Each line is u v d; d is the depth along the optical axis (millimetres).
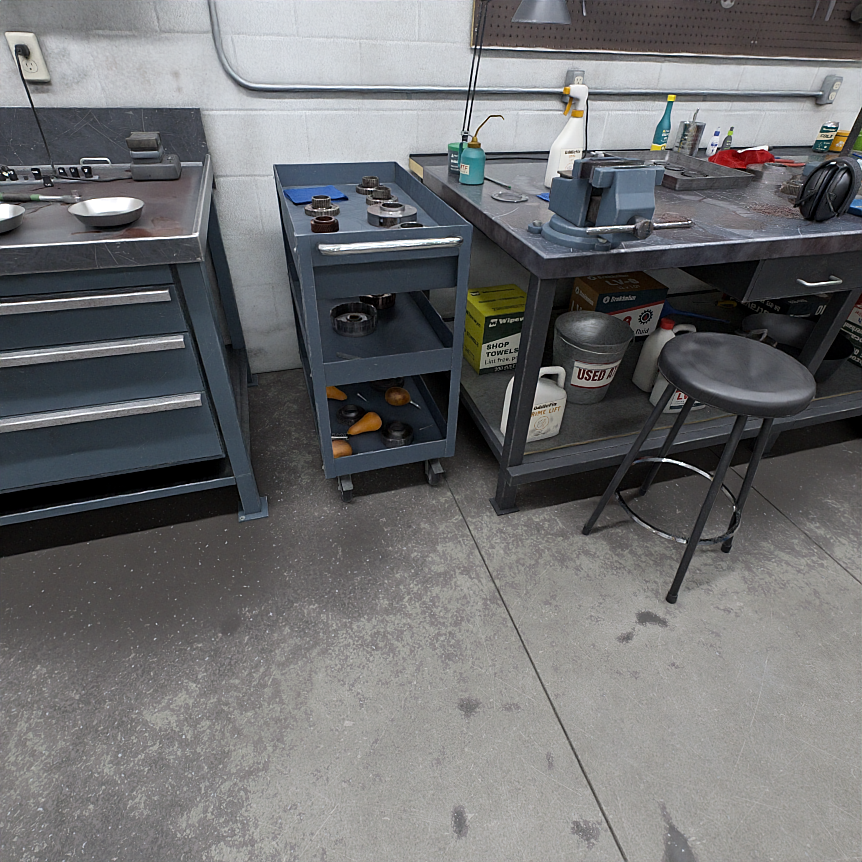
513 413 1459
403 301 1843
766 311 2421
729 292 1427
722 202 1539
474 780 1078
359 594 1423
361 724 1157
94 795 1035
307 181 1762
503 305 1903
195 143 1710
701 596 1455
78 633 1305
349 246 1107
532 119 2007
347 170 1779
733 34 2022
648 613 1406
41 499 1423
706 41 2007
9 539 1532
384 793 1054
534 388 1401
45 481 1346
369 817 1021
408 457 1642
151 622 1336
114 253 1049
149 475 1512
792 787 1087
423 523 1636
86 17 1475
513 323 1885
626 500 1748
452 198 1584
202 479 1506
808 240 1309
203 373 1332
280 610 1376
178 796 1038
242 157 1794
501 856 979
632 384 1964
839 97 2350
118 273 1103
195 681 1220
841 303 1585
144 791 1043
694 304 2584
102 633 1307
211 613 1362
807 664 1305
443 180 1648
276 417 2052
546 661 1288
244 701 1188
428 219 1508
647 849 995
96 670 1233
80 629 1314
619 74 2003
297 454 1879
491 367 1974
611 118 2097
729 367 1175
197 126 1684
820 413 1851
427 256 1256
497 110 1951
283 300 2142
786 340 2253
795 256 1332
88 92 1573
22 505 1403
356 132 1853
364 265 1264
